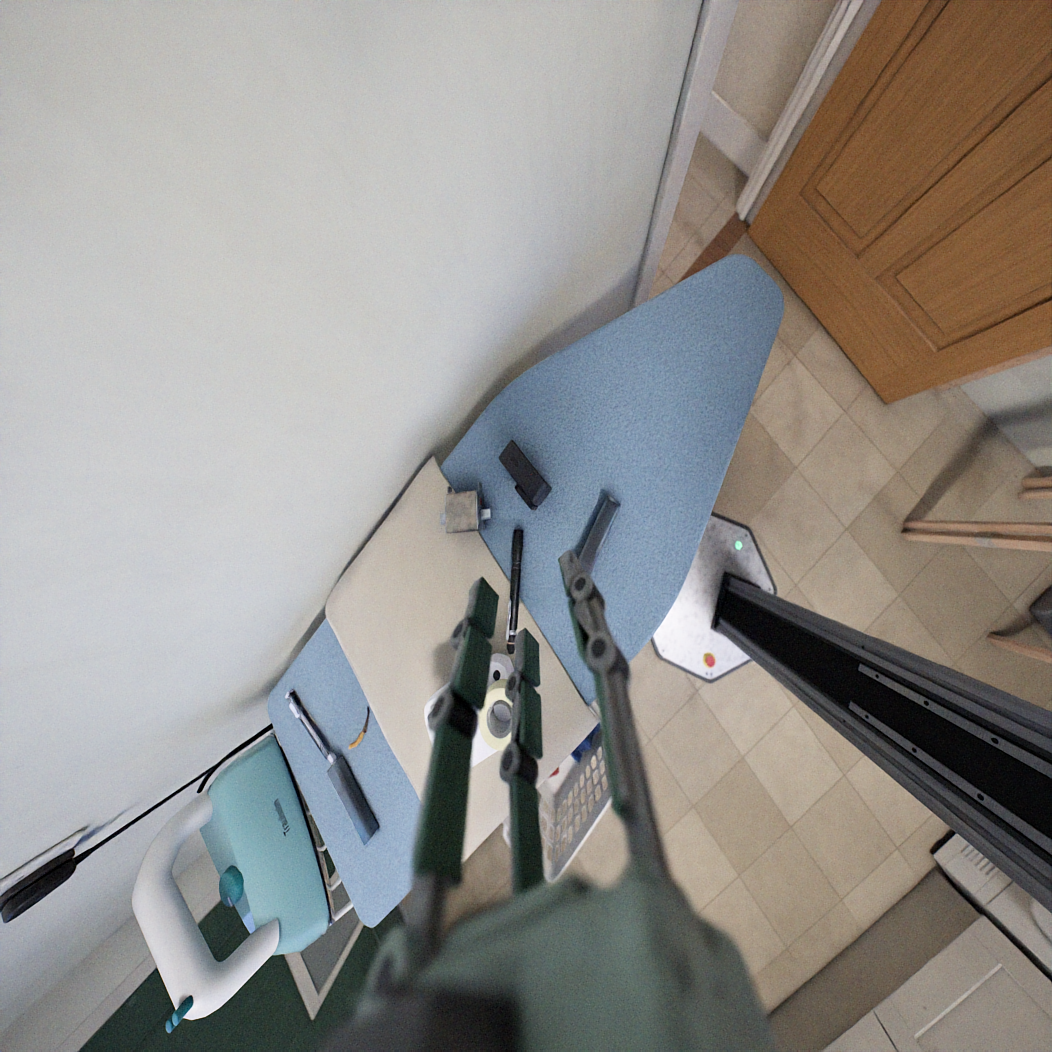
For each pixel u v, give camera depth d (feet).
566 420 1.108
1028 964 2.181
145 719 0.997
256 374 0.603
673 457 1.025
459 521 1.062
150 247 0.394
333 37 0.400
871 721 1.238
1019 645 2.725
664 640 2.847
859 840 3.104
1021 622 2.915
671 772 3.534
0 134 0.274
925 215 2.255
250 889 1.070
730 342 1.006
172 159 0.363
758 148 3.435
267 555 0.966
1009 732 0.852
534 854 0.346
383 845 1.166
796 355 3.502
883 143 2.257
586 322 1.761
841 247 2.867
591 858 3.661
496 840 3.916
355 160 0.507
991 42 1.649
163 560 0.695
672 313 1.051
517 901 0.178
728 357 1.005
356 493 1.131
